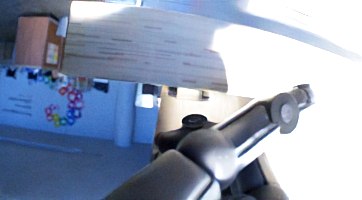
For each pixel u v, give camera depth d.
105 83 5.506
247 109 0.063
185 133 0.087
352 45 0.142
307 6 0.130
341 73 0.125
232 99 0.233
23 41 2.630
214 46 0.107
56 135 9.271
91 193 5.122
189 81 0.107
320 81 0.122
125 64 0.100
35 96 9.342
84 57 0.097
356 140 0.482
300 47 0.116
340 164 0.528
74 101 9.744
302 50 0.116
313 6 0.130
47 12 2.666
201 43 0.105
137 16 0.099
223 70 0.109
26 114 9.338
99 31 0.096
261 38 0.111
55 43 3.095
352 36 0.147
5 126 8.773
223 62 0.109
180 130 0.087
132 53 0.100
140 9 0.098
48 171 5.712
